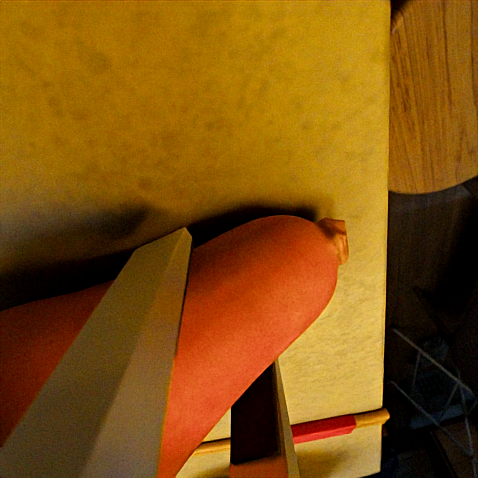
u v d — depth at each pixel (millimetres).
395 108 400
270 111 76
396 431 3257
